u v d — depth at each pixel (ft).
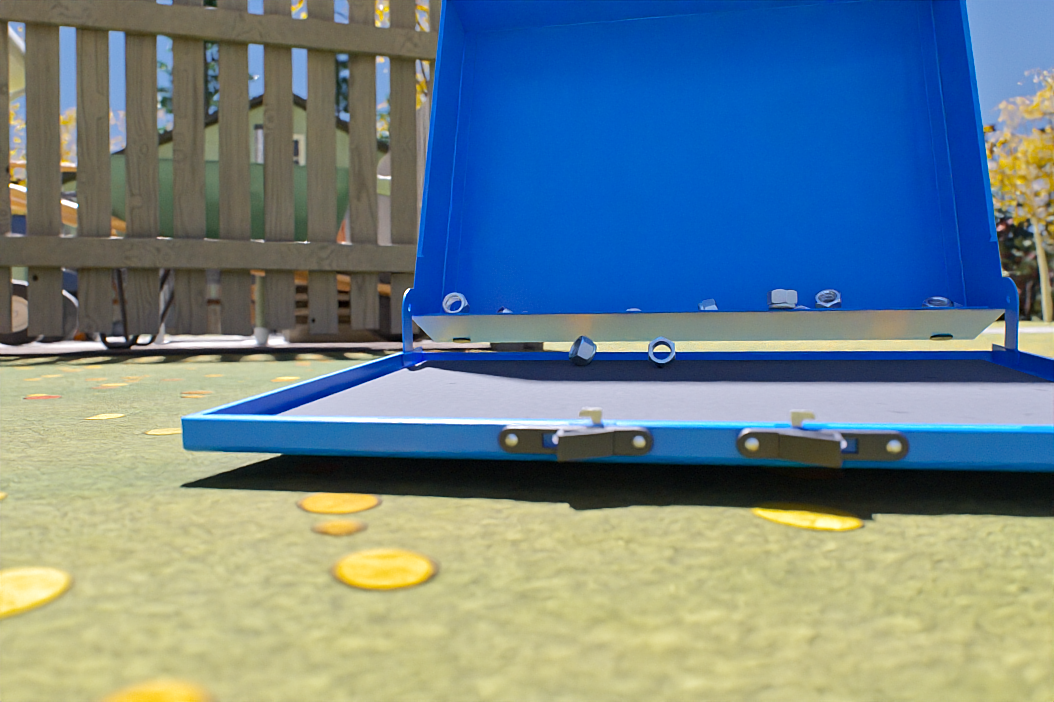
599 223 2.356
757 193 2.290
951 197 2.177
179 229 7.723
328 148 8.149
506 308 2.228
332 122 8.158
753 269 2.227
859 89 2.324
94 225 7.491
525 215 2.410
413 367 2.006
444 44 2.420
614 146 2.421
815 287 2.179
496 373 1.850
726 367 1.860
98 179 7.496
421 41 8.302
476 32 2.638
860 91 2.322
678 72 2.454
